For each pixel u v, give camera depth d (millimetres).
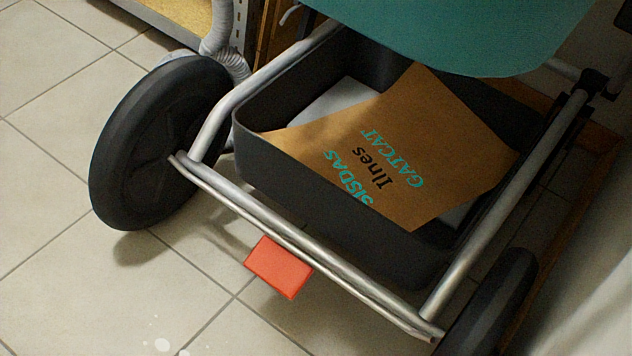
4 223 1071
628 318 392
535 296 976
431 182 1006
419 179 1008
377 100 1120
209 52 1071
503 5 420
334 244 1087
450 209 975
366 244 888
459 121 1069
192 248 1064
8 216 1080
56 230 1069
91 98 1275
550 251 1081
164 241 1070
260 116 1002
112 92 1289
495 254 1096
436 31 456
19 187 1121
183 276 1028
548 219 1153
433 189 996
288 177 911
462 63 469
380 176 1008
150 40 1403
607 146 1250
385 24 480
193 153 946
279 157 893
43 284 1002
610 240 648
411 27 466
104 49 1375
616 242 607
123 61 1353
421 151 1049
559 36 468
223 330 972
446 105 1073
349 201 848
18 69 1317
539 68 1264
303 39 1036
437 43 463
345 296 1024
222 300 1005
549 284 916
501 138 1041
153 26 1438
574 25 507
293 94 1056
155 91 854
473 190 1001
